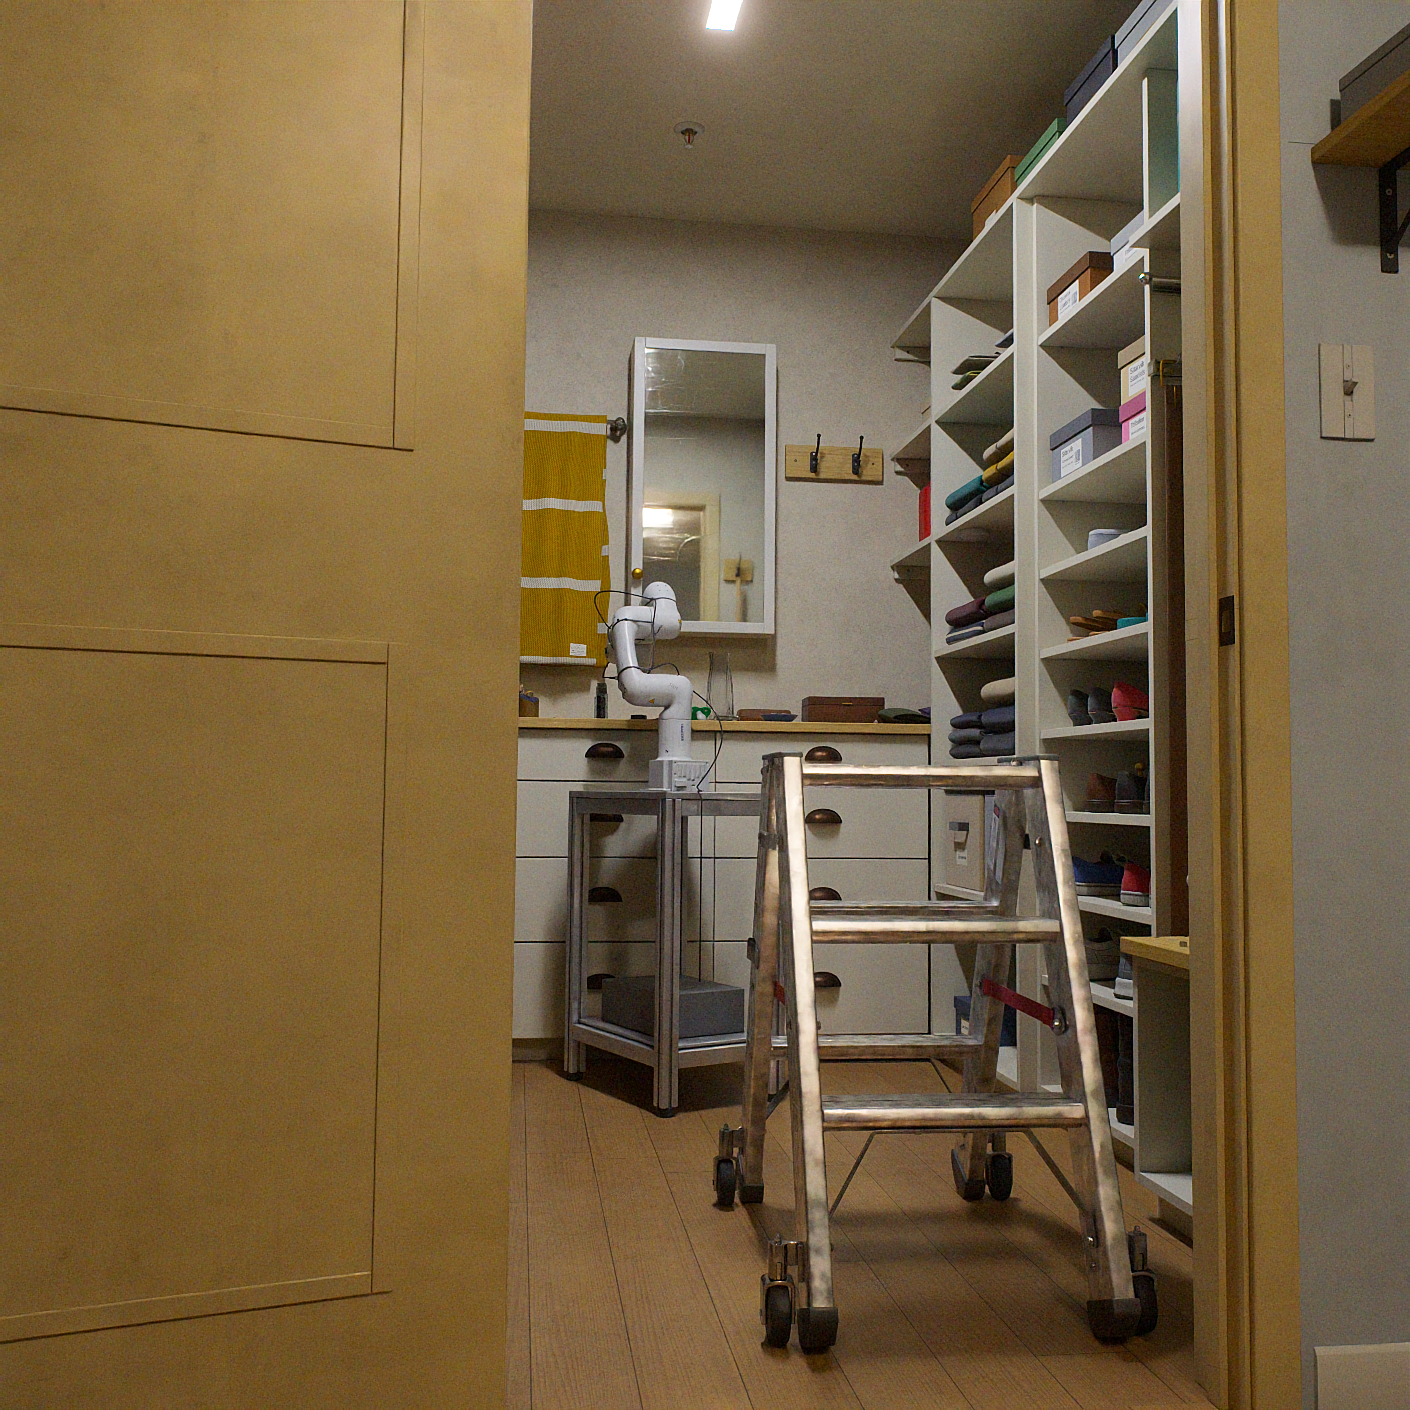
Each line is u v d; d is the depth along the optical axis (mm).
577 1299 1917
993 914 2273
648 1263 2066
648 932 3607
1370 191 1675
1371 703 1632
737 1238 2186
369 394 1406
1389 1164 1599
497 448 1455
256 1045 1328
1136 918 2566
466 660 1429
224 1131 1312
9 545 1269
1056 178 3050
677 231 4150
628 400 4096
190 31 1357
